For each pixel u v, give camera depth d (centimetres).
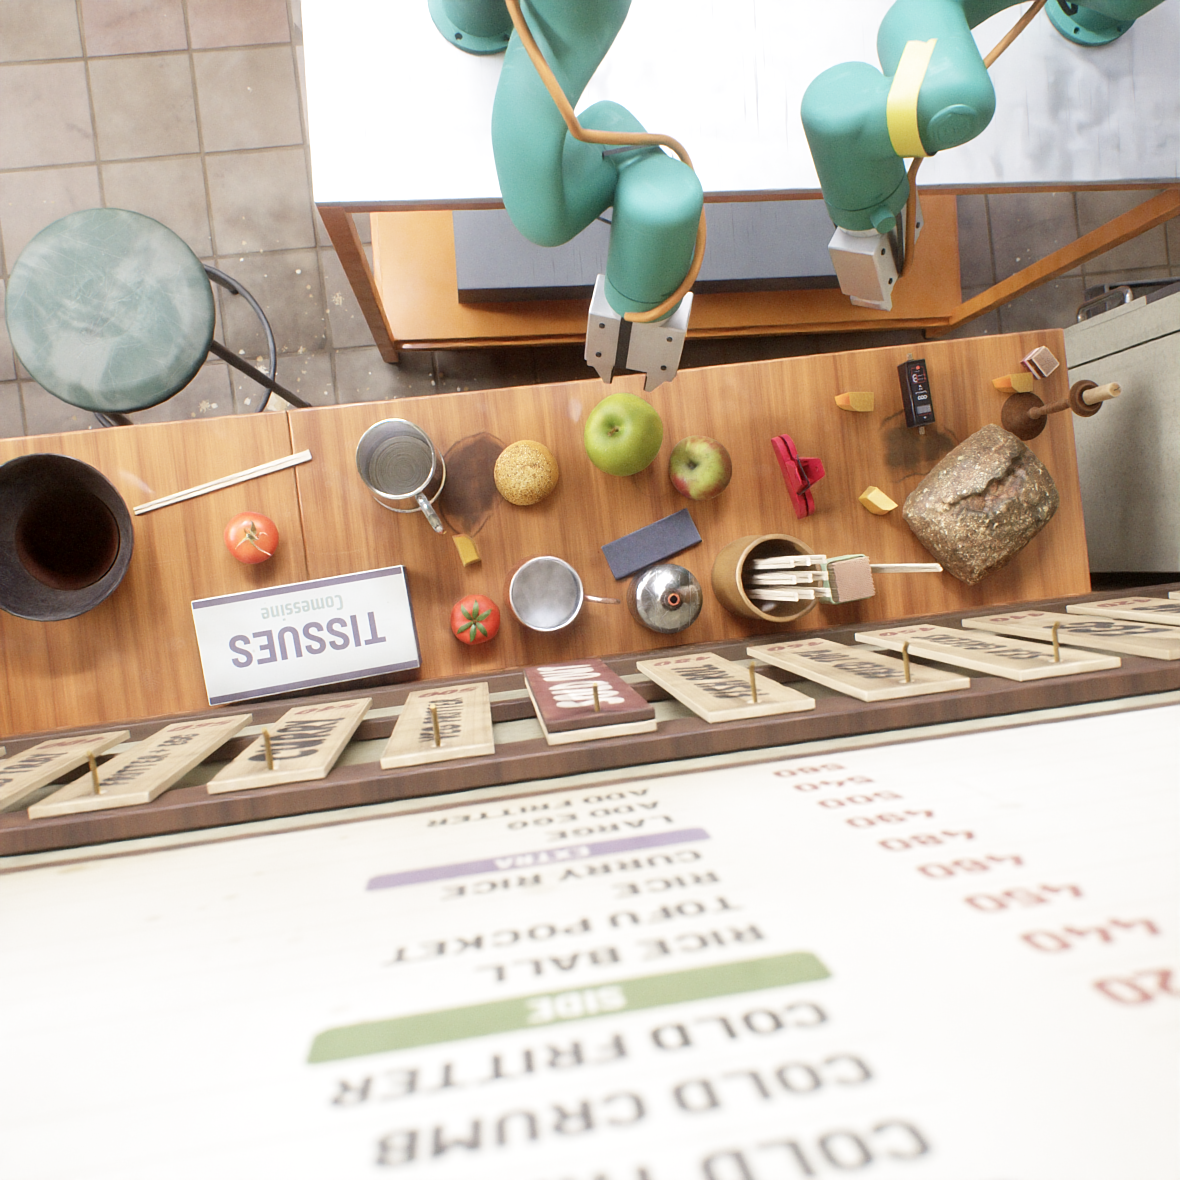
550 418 125.7
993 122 129.7
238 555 118.0
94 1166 22.8
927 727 67.4
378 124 122.0
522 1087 24.0
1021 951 28.1
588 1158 20.8
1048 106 130.4
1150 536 144.4
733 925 32.5
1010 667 71.5
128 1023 30.6
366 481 109.5
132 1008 31.7
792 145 127.1
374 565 123.7
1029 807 41.5
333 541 123.2
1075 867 34.0
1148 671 69.0
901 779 48.4
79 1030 30.5
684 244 90.5
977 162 129.5
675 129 125.6
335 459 123.1
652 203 87.0
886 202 96.2
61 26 206.9
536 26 79.2
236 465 122.0
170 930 39.0
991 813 41.3
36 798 82.3
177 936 38.2
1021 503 123.0
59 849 62.5
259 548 117.7
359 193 121.8
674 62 125.5
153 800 65.2
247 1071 26.5
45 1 206.6
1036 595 132.3
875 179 93.5
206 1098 25.3
